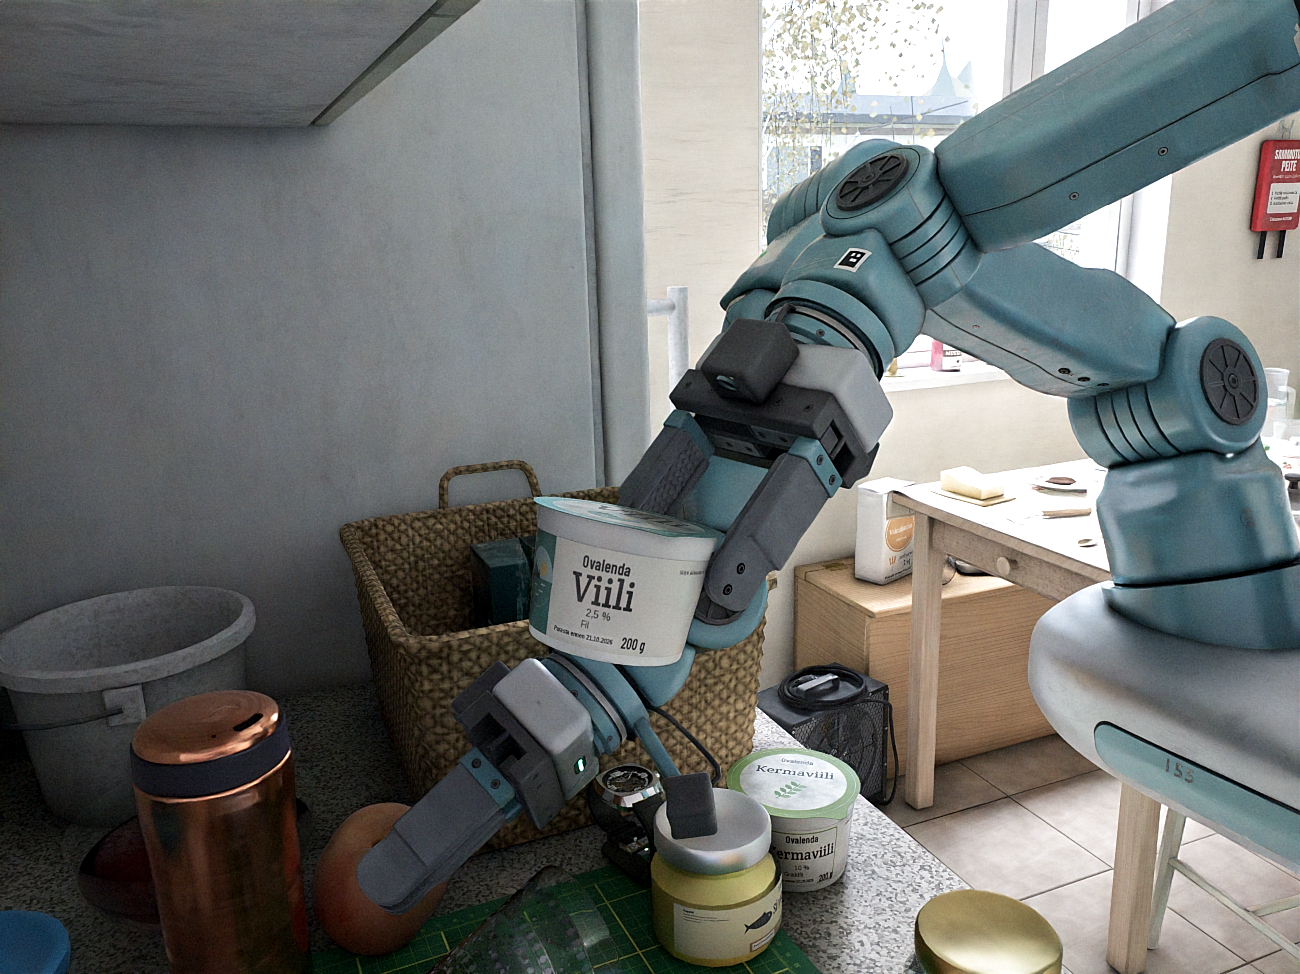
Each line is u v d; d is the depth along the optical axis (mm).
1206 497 761
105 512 866
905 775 2357
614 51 949
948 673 2477
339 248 893
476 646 648
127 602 857
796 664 2692
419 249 919
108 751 728
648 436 1051
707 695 739
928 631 2231
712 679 737
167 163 828
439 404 957
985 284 700
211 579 911
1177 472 786
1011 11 2684
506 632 654
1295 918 1966
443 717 662
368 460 942
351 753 847
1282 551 762
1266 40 446
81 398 841
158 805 504
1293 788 635
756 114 2330
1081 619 817
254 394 892
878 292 507
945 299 545
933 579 2205
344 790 791
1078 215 510
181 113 736
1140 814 1737
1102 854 2169
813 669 2345
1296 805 635
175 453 877
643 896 651
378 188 895
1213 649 745
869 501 2458
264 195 861
